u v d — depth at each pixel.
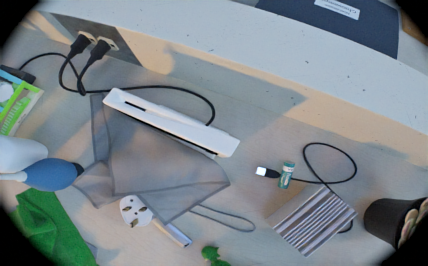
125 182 0.286
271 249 0.277
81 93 0.290
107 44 0.281
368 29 0.299
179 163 0.289
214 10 0.232
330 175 0.305
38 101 0.323
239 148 0.312
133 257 0.269
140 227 0.281
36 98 0.319
